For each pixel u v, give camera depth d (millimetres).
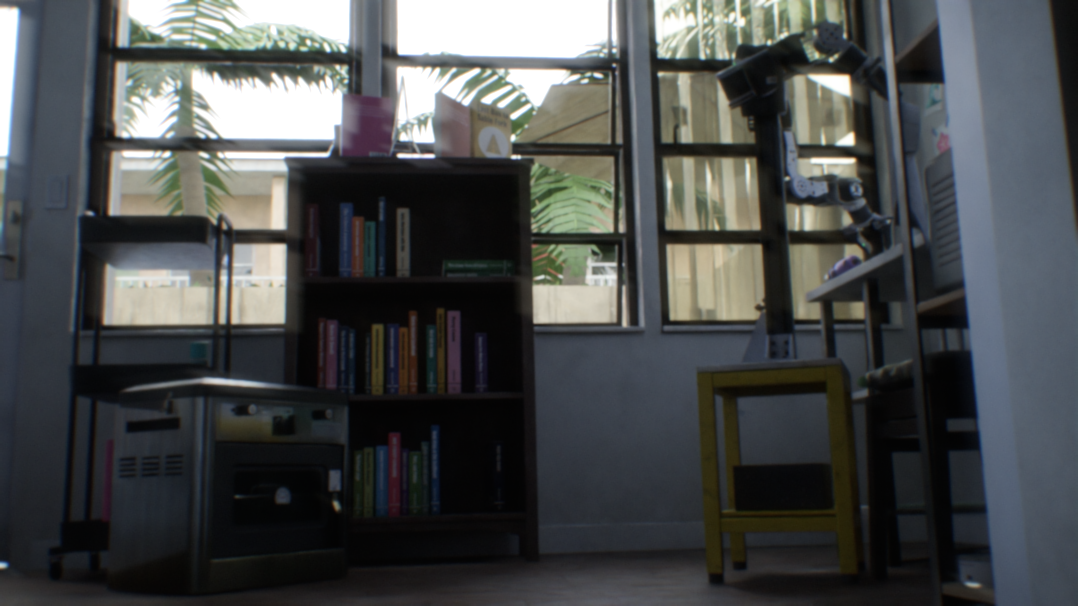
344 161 3164
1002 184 1163
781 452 3505
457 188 3469
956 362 2035
